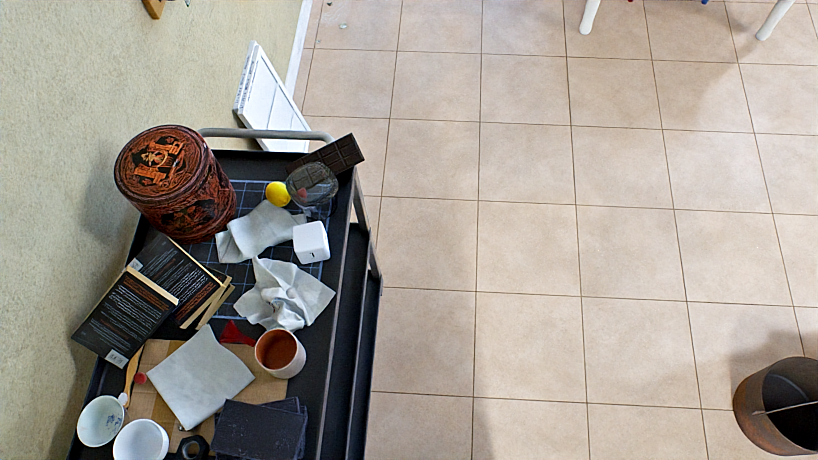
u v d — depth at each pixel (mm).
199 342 1135
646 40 2584
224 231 1243
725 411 1883
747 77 2483
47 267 1023
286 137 1339
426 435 1871
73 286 1097
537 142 2356
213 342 1115
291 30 2459
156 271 1140
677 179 2268
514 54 2562
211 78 1678
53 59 1014
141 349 1138
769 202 2216
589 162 2310
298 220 1257
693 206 2215
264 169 1321
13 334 949
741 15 2640
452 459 1837
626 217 2200
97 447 1063
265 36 2131
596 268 2112
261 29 2084
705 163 2298
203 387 1100
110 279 1218
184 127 1148
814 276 2081
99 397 1051
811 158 2298
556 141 2356
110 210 1207
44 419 1033
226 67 1784
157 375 1106
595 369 1952
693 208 2211
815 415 1862
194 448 1056
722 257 2120
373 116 2429
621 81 2485
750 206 2210
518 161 2318
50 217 1025
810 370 1803
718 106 2418
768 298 2048
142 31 1297
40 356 1015
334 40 2619
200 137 1137
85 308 1137
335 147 1289
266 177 1311
